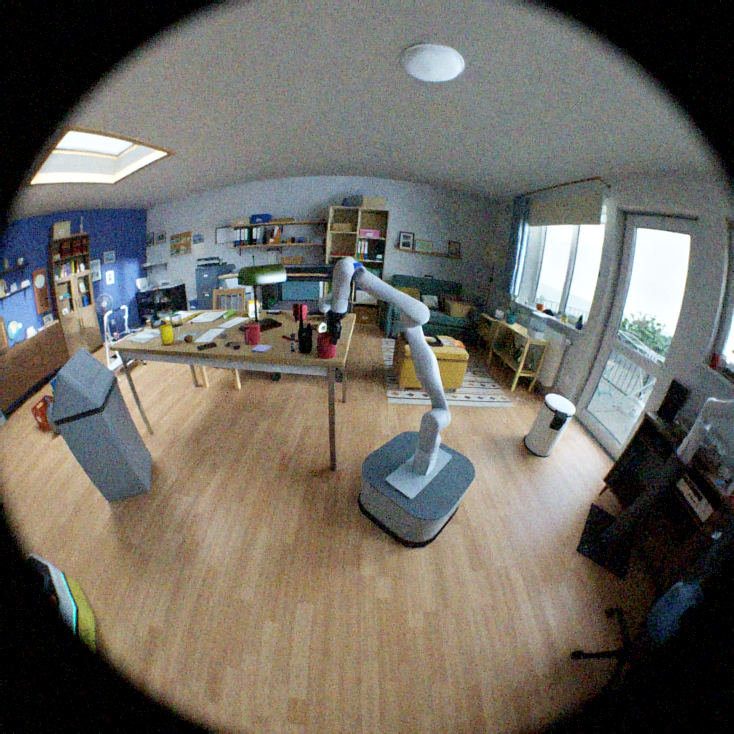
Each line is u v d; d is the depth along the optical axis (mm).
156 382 1872
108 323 2500
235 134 1379
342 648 483
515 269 2752
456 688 295
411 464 1077
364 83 878
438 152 1969
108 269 2364
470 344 3753
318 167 2704
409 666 416
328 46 474
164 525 754
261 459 1349
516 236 2602
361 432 1706
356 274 858
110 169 995
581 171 1283
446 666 401
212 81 523
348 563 854
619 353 1478
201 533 806
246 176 2713
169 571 556
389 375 2528
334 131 1642
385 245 3396
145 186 1791
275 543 883
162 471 1044
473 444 1661
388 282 3975
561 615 485
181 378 2019
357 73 761
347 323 1517
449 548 941
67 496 489
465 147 1711
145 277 3466
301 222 3243
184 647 266
